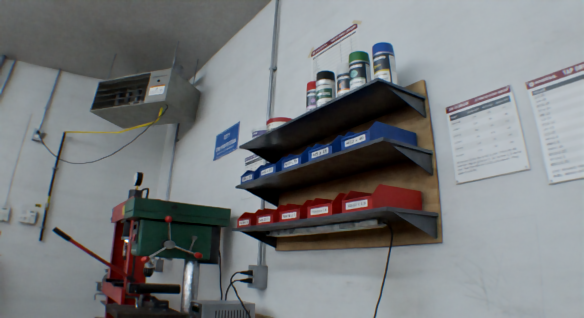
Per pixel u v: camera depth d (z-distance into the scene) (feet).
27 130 9.333
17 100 9.379
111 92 9.441
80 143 10.053
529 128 2.608
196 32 8.612
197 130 9.047
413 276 3.142
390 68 3.476
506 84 2.847
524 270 2.359
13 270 8.130
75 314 8.560
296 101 5.558
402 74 3.892
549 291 2.169
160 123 9.429
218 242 5.957
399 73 3.933
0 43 8.717
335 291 3.885
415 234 3.208
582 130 2.247
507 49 2.889
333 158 3.485
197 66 10.215
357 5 4.869
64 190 9.449
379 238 3.541
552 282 2.172
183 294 5.487
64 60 9.739
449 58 3.406
